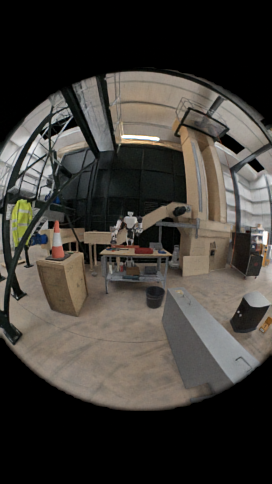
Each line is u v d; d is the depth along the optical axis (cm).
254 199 575.3
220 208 273.1
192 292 182.1
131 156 325.1
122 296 170.8
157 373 37.5
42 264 87.0
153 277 193.7
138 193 345.4
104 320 107.9
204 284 208.6
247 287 151.6
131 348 69.8
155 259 376.1
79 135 345.9
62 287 95.7
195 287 200.2
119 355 58.5
